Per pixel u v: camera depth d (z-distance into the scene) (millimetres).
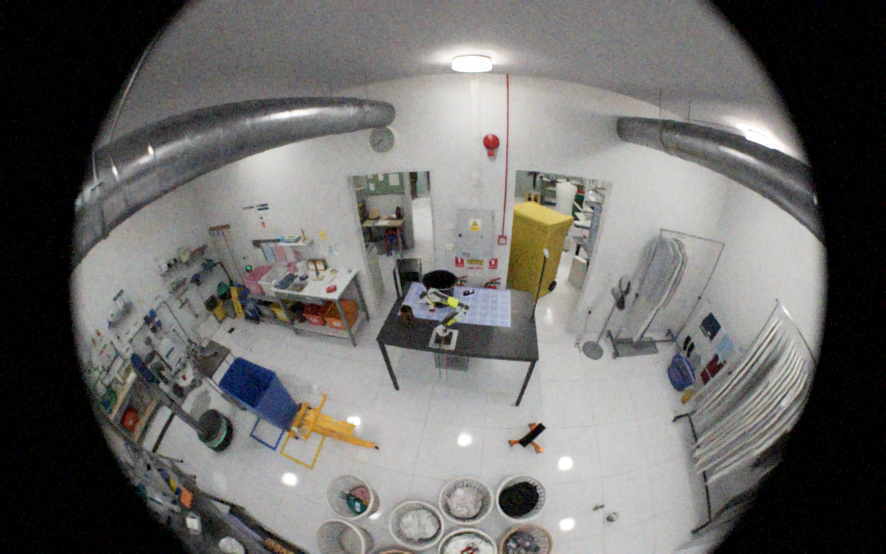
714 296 1918
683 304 2591
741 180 517
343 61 1009
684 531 619
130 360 1355
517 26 665
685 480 1120
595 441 1896
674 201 1910
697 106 847
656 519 933
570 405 2312
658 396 2115
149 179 279
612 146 1815
